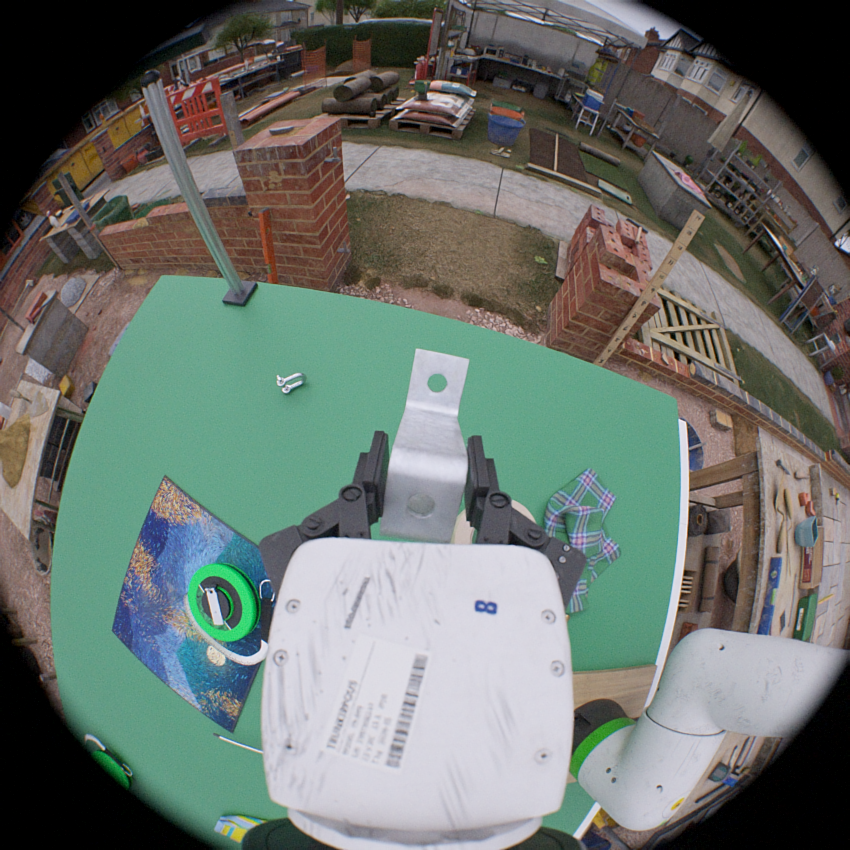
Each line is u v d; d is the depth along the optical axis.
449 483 0.157
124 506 0.375
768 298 2.695
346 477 0.453
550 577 0.099
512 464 0.491
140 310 0.498
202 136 2.122
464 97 2.399
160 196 1.831
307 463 0.452
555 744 0.052
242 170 0.804
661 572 0.459
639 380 1.642
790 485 0.636
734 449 1.621
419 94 2.006
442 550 0.107
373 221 1.782
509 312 1.657
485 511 0.131
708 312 1.945
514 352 0.558
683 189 2.042
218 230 1.231
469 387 0.524
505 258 1.797
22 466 0.466
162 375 0.460
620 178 2.715
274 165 0.800
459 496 0.159
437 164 2.169
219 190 1.037
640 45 1.362
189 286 0.530
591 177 2.577
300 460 0.452
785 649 0.123
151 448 0.417
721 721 0.135
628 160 3.231
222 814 0.178
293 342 0.512
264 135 0.758
